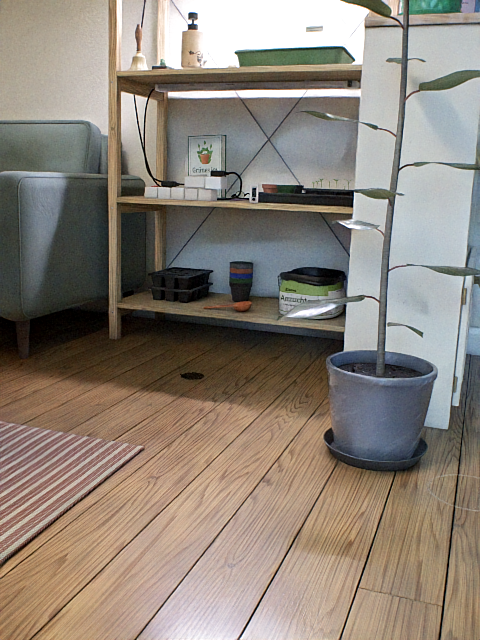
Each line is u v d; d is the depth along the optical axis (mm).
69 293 2261
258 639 868
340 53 2093
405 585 997
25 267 2039
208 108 2604
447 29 1485
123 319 2808
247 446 1509
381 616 923
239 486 1309
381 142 1581
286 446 1516
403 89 1316
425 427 1663
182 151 2675
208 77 2231
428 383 1368
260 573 1018
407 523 1184
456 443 1564
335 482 1340
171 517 1179
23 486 1266
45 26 2789
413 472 1398
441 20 1478
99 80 2747
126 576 998
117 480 1316
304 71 2043
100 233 2402
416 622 911
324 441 1474
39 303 2111
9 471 1328
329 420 1692
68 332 2543
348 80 2188
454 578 1019
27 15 2809
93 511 1190
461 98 1501
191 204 2251
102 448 1453
